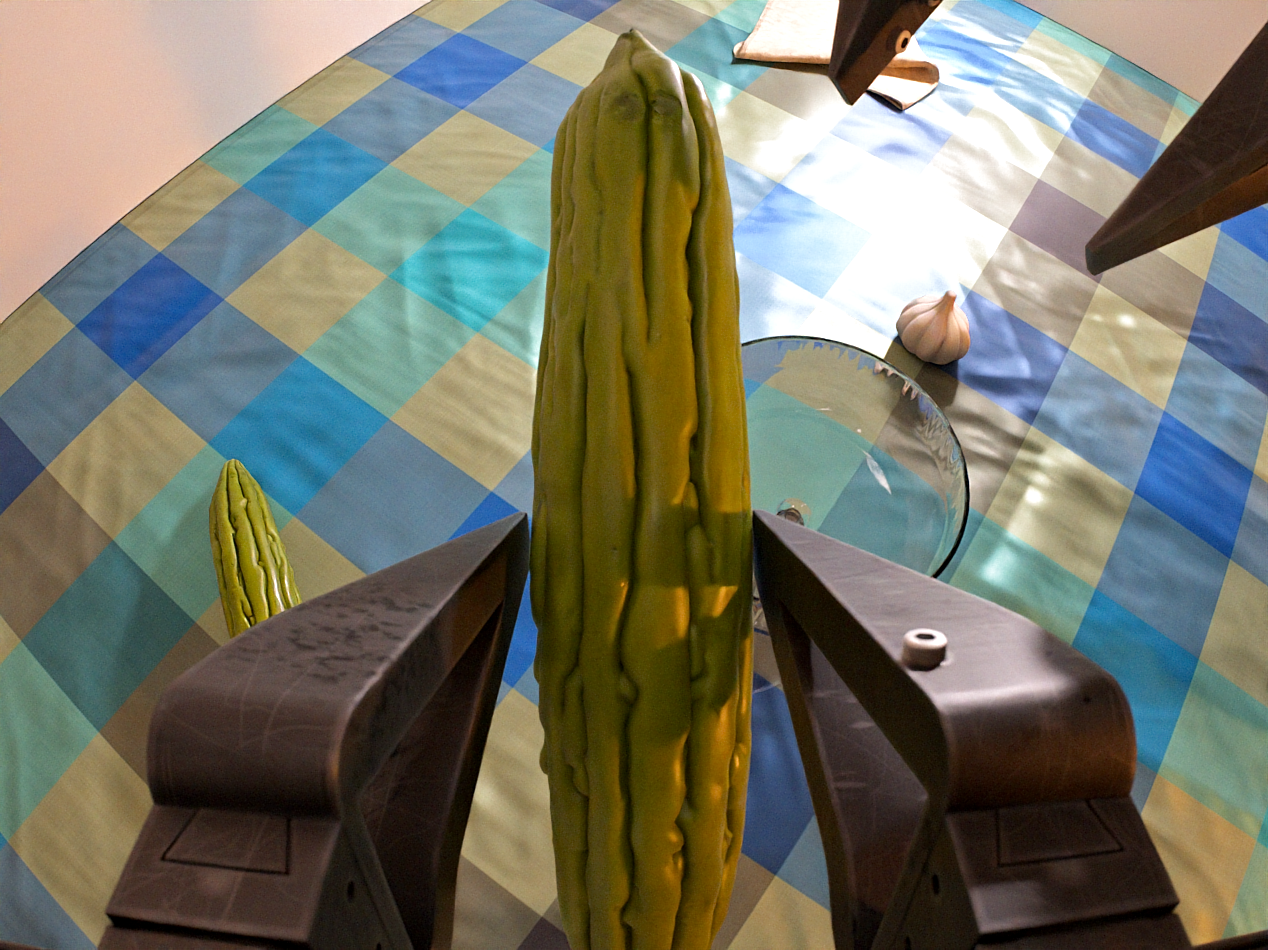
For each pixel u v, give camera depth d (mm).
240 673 77
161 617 396
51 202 462
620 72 138
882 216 552
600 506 126
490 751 379
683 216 131
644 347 126
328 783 69
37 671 377
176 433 445
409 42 619
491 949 339
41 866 334
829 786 106
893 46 132
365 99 583
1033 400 489
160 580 405
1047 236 557
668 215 130
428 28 629
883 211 554
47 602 394
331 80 593
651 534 125
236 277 499
